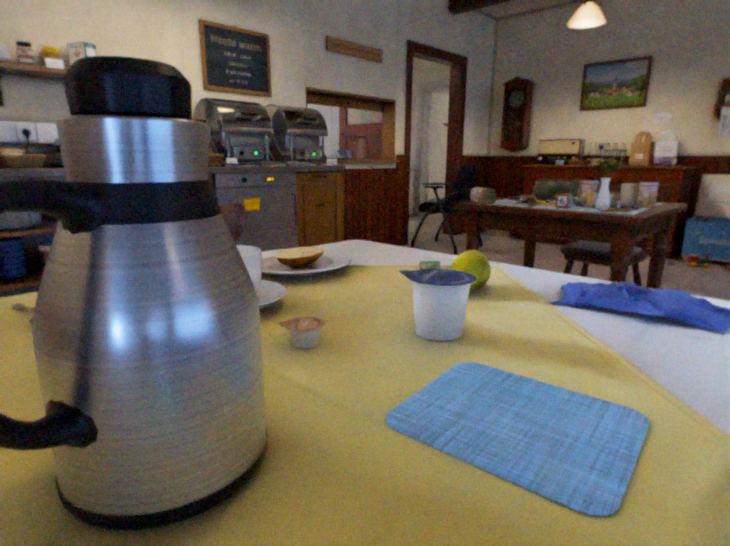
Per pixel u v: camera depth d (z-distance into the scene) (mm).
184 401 238
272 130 3185
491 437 333
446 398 387
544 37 5513
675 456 315
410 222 7150
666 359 471
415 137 7820
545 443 326
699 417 361
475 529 252
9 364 450
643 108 4939
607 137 5225
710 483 289
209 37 3259
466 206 2135
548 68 5540
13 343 501
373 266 868
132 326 222
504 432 339
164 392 232
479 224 2162
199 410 244
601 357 473
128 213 227
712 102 4533
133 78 224
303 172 3295
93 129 221
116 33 2849
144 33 2962
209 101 2969
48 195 206
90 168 226
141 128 225
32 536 246
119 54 2880
